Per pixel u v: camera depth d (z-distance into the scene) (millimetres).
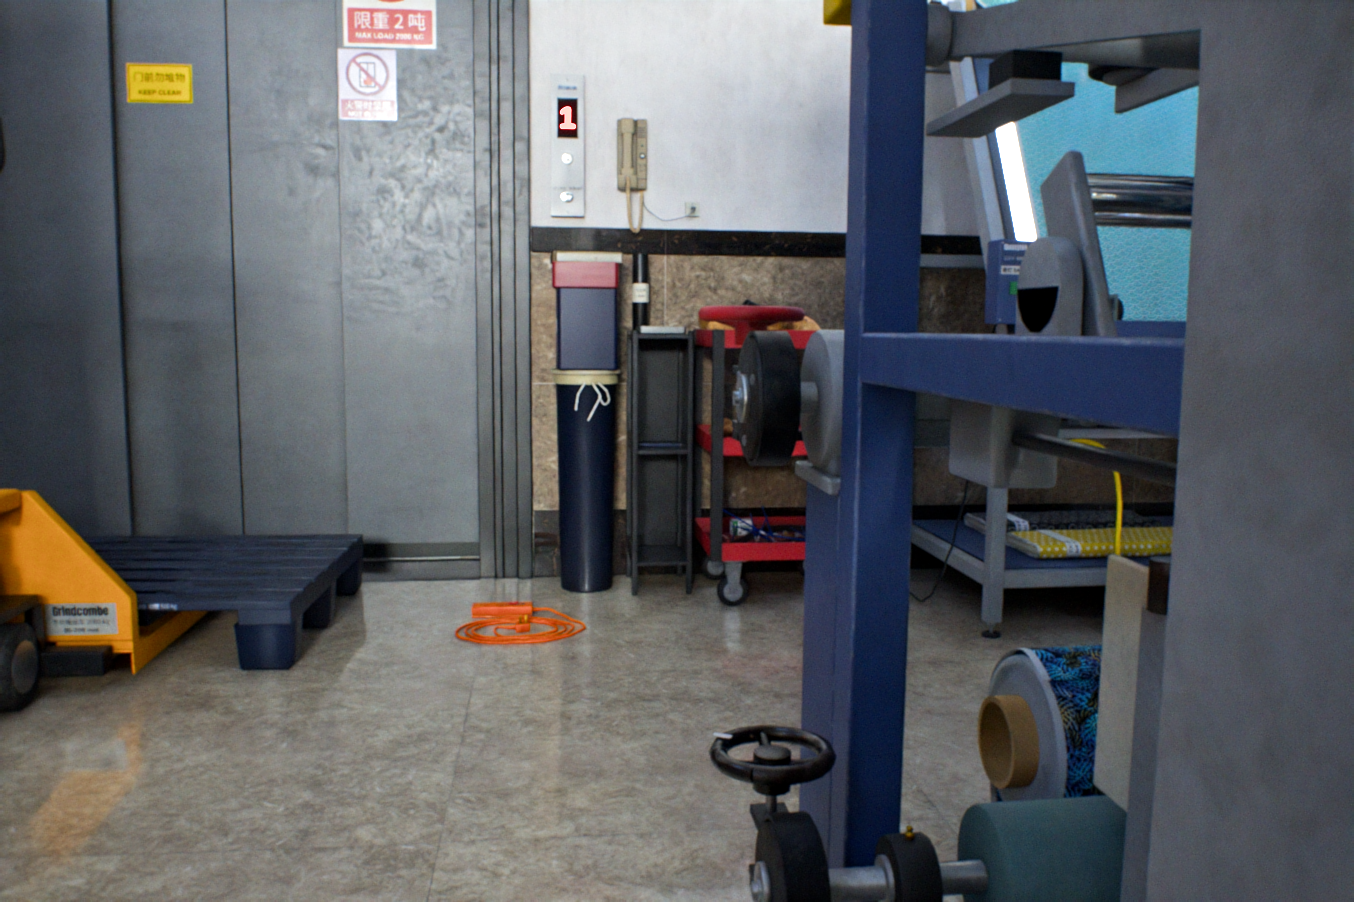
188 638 2674
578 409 3111
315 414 3546
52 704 2190
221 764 1905
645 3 3235
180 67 3362
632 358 3076
